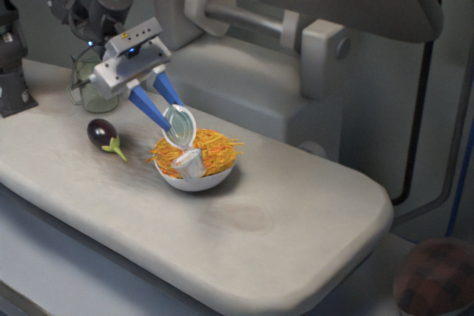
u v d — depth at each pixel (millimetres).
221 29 1882
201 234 1312
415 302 1318
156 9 1855
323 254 1246
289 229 1299
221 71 1802
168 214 1360
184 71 1820
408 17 1152
